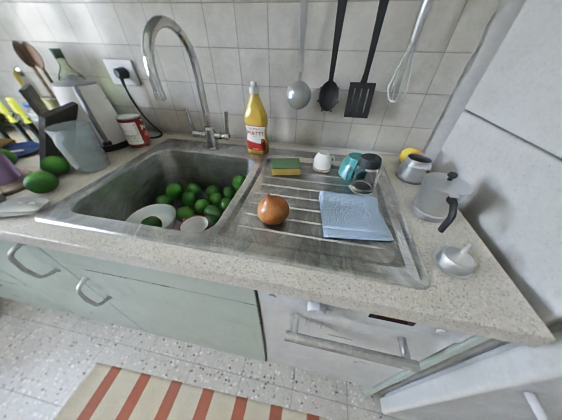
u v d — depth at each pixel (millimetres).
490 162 479
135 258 387
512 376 371
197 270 368
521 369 358
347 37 564
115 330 1095
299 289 339
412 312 315
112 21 652
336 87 600
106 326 1110
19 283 816
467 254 356
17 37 745
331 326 501
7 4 682
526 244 377
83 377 945
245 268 366
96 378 939
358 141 740
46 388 915
